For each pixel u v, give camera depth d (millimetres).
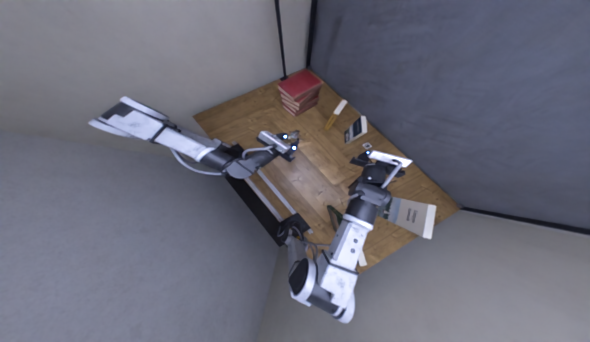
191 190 935
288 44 621
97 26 337
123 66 427
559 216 379
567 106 256
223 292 624
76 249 385
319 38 576
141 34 383
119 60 410
